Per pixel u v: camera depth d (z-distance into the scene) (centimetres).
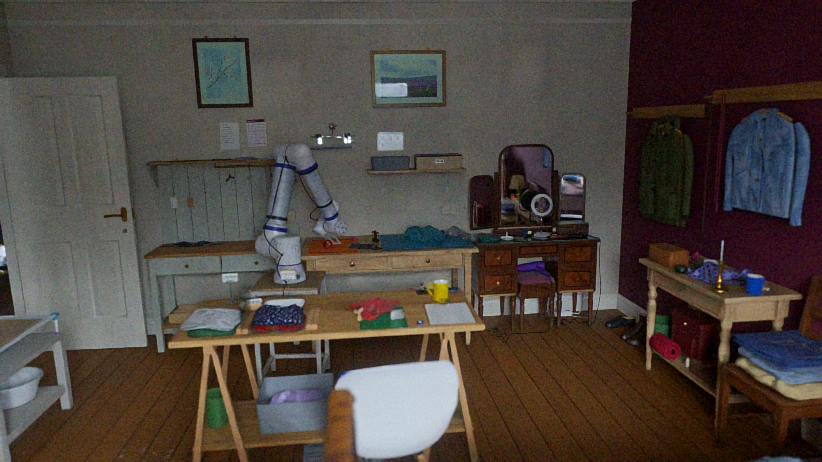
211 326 254.5
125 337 444.6
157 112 445.4
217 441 273.8
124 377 394.2
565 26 466.0
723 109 348.7
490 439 307.8
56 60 431.2
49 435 321.3
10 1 419.5
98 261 432.9
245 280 476.6
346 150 465.8
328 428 127.4
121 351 440.3
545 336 452.5
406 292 315.6
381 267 420.7
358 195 473.5
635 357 409.2
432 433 218.1
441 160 452.9
